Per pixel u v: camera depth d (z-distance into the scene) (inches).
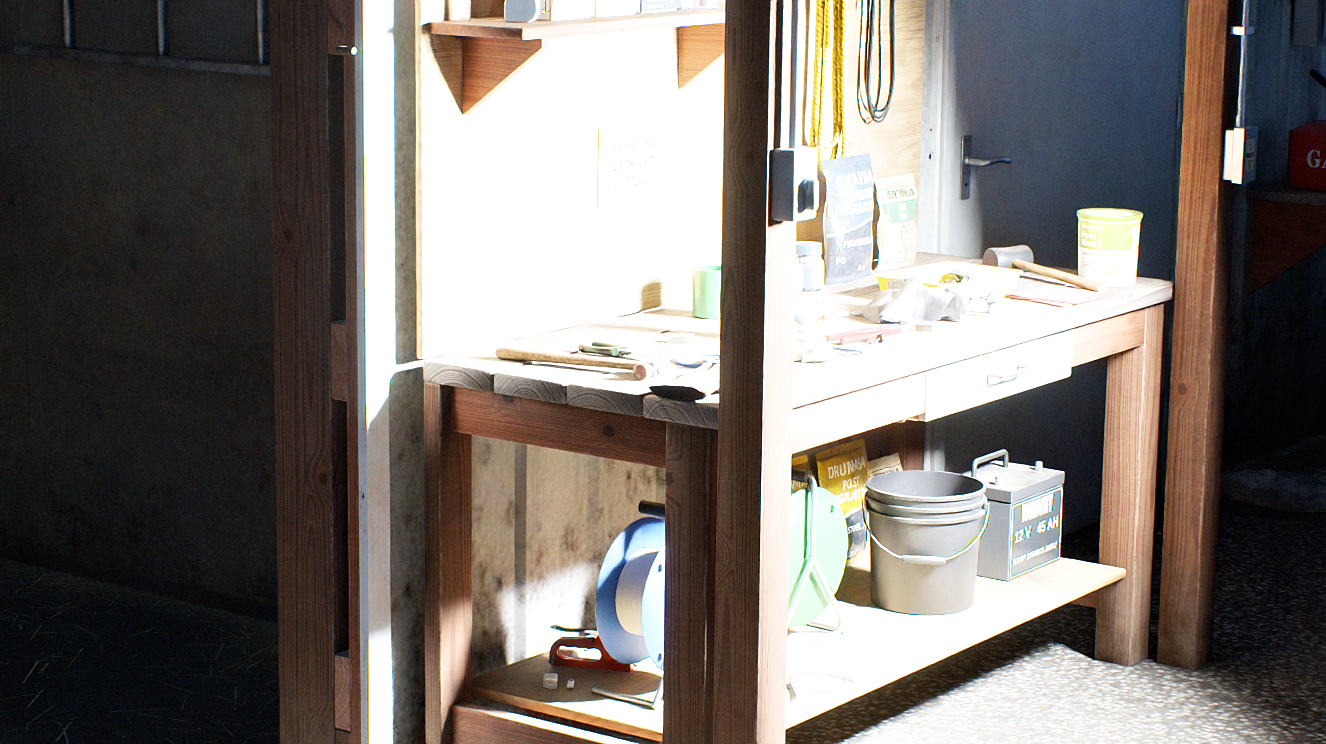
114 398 260.39
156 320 255.58
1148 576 243.12
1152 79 288.97
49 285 263.31
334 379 198.24
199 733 222.11
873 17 239.25
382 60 193.70
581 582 221.07
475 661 211.51
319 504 200.95
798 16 177.94
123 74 253.35
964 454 266.81
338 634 202.51
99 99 255.65
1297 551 281.66
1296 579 271.22
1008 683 237.46
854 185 233.91
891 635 220.61
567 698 203.88
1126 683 237.85
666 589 189.98
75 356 262.65
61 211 260.83
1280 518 294.96
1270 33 312.53
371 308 195.95
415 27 197.19
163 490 258.38
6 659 240.74
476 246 202.72
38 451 267.70
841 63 234.26
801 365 199.74
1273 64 314.19
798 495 214.87
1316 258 330.69
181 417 255.56
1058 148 274.42
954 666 242.04
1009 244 268.85
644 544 206.22
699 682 189.52
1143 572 242.22
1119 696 234.29
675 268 222.98
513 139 204.61
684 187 222.61
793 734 223.57
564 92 208.76
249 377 249.73
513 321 207.23
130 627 250.64
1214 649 247.93
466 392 199.14
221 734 221.94
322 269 197.37
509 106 203.77
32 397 267.05
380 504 199.30
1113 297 229.90
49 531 268.48
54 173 260.62
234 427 251.77
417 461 203.16
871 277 238.17
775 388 183.05
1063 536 286.62
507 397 196.99
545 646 218.31
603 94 212.62
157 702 229.68
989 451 270.71
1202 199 234.61
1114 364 238.97
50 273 262.98
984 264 240.37
